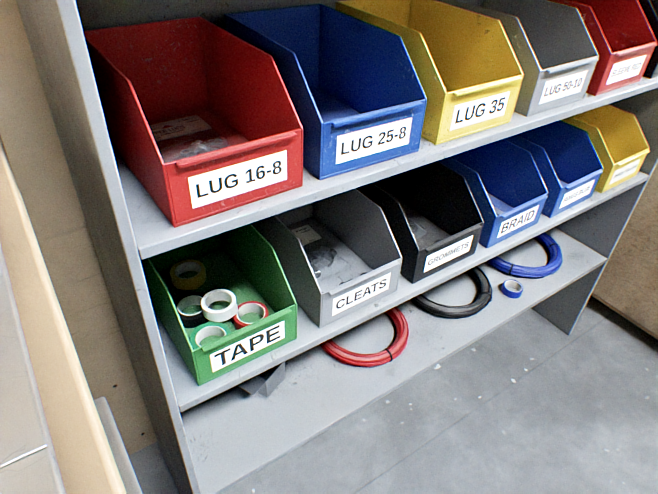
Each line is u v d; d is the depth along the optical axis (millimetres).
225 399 898
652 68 879
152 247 456
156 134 618
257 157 488
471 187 858
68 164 652
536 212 917
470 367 1352
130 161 542
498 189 993
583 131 995
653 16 850
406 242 771
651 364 1384
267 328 643
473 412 1241
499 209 972
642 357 1403
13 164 654
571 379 1333
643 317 1412
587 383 1324
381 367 969
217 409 881
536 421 1227
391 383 940
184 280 749
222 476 786
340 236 866
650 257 1339
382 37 608
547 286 1177
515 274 1188
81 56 338
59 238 746
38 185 687
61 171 695
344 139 542
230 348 621
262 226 762
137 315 532
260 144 473
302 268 691
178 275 781
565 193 941
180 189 456
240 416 872
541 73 685
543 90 710
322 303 682
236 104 611
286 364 966
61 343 229
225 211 501
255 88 555
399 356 993
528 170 920
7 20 567
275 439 840
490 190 1011
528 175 924
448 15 732
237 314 698
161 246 461
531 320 1502
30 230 299
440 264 812
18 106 621
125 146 538
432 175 884
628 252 1387
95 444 191
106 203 435
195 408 881
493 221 842
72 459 186
